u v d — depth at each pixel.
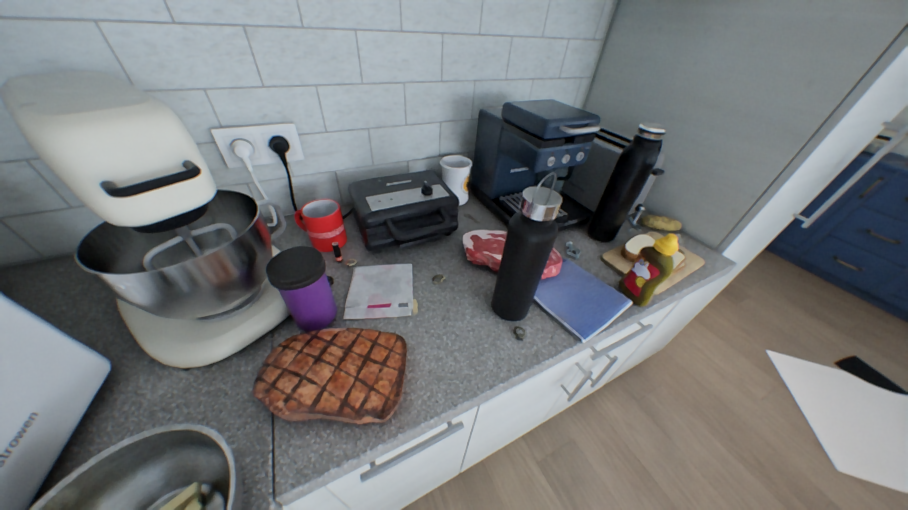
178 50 0.492
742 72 0.613
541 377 0.661
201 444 0.319
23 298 0.504
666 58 0.731
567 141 0.611
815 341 1.622
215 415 0.381
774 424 1.262
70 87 0.332
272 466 0.345
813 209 1.995
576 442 1.167
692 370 1.442
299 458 0.351
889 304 1.816
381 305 0.534
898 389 1.417
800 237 2.084
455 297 0.564
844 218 1.877
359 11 0.567
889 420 1.296
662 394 1.340
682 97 0.721
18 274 0.545
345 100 0.651
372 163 0.770
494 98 0.813
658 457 1.142
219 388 0.408
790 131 0.572
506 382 0.440
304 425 0.378
